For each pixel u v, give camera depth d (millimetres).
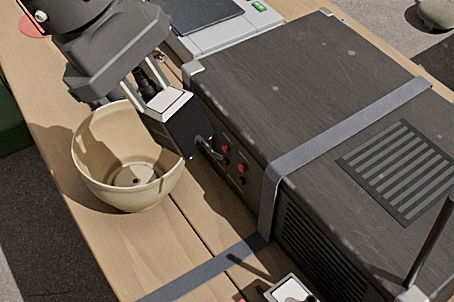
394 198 598
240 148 686
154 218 724
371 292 530
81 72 480
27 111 871
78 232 1466
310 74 770
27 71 951
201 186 775
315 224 588
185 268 665
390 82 765
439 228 427
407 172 630
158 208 738
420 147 663
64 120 862
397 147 662
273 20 1032
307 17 885
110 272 650
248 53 801
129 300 621
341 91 744
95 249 676
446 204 408
